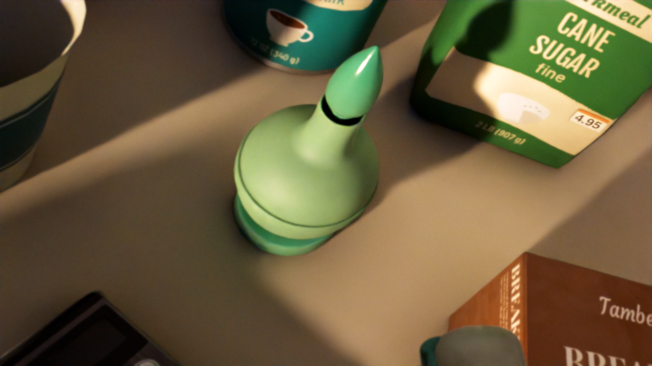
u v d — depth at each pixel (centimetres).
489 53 33.9
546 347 23.7
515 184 38.9
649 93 53.9
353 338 27.8
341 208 26.0
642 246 41.2
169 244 26.4
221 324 25.5
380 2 34.2
